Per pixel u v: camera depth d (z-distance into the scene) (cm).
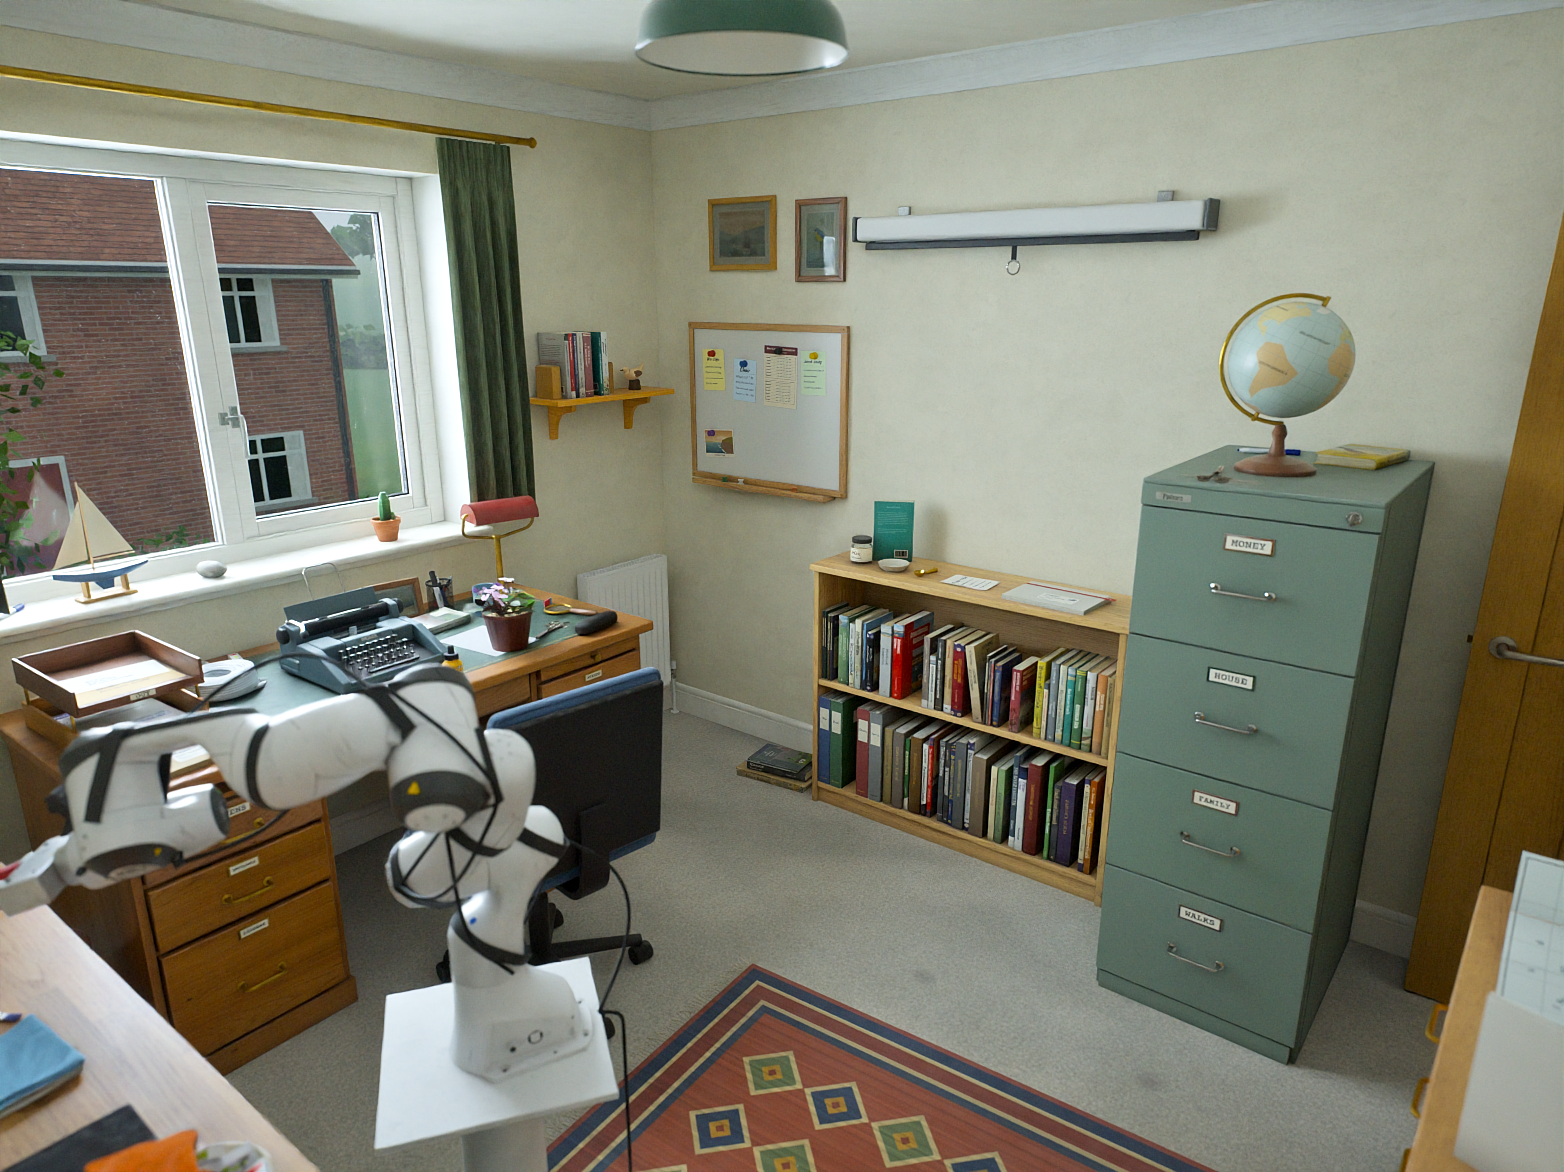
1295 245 256.6
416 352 337.6
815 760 355.6
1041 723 299.8
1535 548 226.7
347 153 292.4
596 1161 212.9
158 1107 128.3
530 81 325.6
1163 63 265.8
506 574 361.4
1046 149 289.2
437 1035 166.3
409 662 273.3
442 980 267.1
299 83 279.2
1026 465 314.2
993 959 276.2
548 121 342.3
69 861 132.4
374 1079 235.7
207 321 286.9
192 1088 131.2
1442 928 255.7
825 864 321.1
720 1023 251.9
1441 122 233.7
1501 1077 110.5
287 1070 238.7
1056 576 316.3
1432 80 233.1
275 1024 244.5
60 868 133.7
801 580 380.4
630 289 382.8
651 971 271.6
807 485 366.8
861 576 323.9
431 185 320.1
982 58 289.0
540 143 341.3
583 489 382.1
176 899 220.2
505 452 339.2
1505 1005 108.9
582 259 363.1
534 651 289.8
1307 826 223.6
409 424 342.2
